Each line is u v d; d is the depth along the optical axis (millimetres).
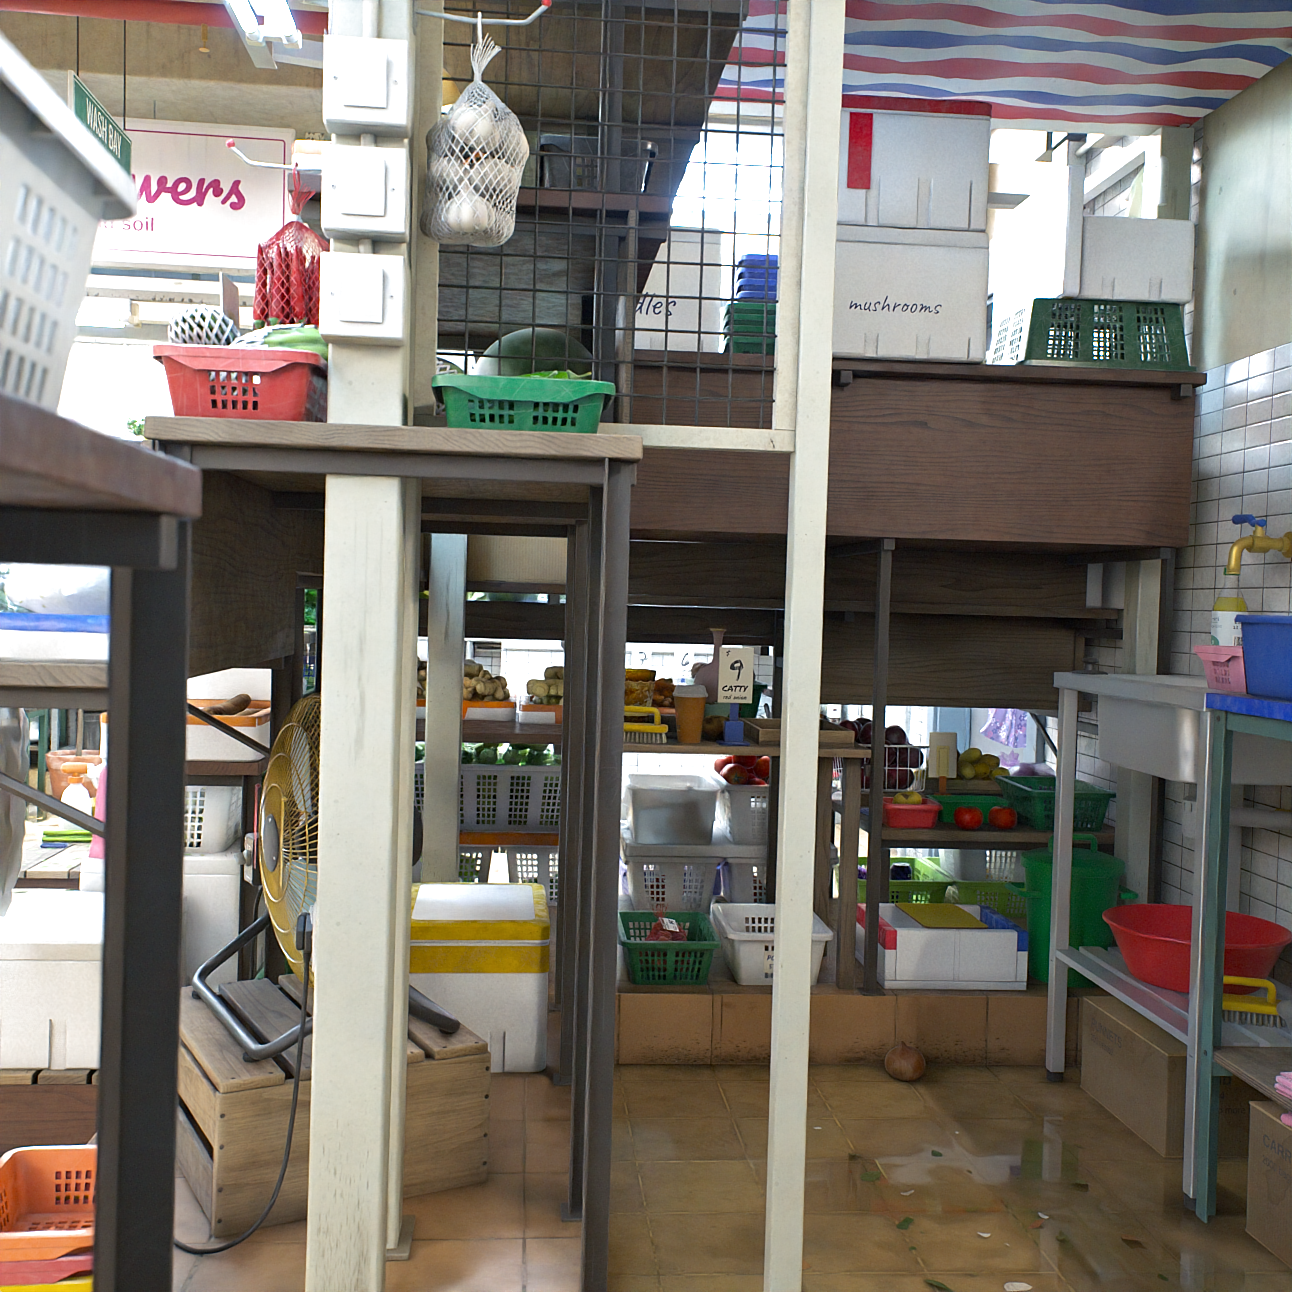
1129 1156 2510
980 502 2918
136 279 5859
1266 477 2886
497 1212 1862
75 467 483
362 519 1484
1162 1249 2150
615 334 1841
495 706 3586
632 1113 2634
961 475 2913
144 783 670
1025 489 2925
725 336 3120
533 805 3689
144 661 668
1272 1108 2189
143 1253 678
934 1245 2133
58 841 3758
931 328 2812
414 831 2067
